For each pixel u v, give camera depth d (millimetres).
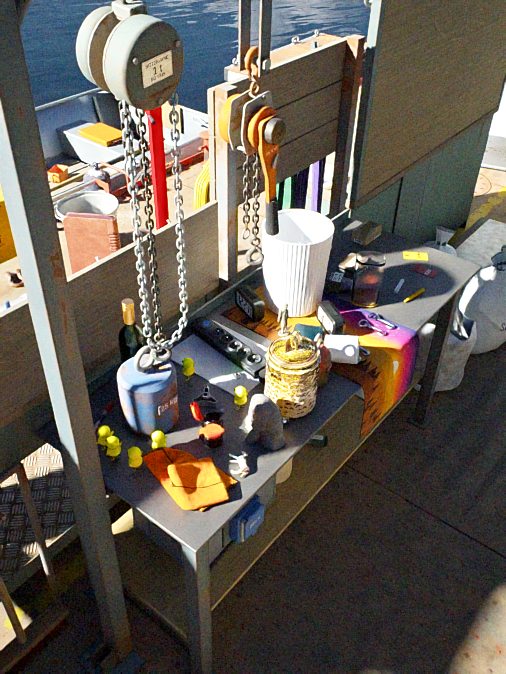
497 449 2893
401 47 2703
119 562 2140
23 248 1211
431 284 2414
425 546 2506
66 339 1349
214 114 2055
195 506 1608
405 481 2745
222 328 2128
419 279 2439
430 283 2419
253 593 2344
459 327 3169
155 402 1732
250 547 2190
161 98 1250
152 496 1652
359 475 2765
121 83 1169
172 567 2129
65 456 1578
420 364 3107
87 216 2207
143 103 1219
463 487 2727
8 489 2432
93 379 1925
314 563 2440
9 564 2195
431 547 2503
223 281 2414
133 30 1142
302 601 2324
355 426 2627
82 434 1514
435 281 2430
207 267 2264
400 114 2942
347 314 2257
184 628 1974
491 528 2575
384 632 2244
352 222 2769
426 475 2772
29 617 2266
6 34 994
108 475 1701
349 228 2729
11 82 1030
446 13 2896
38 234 1186
